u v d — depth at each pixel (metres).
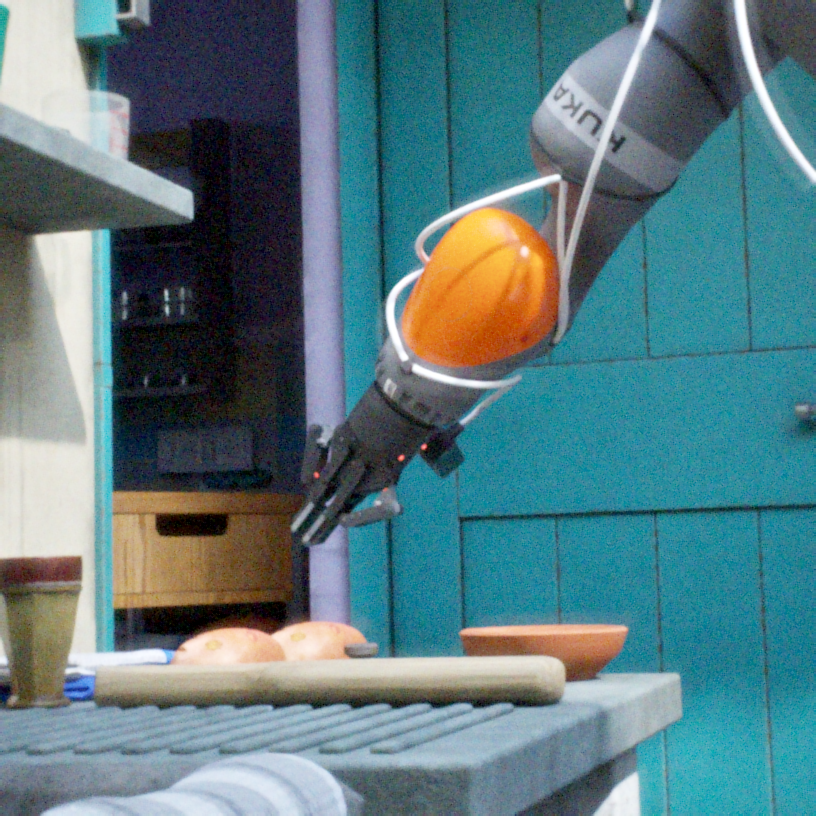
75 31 1.848
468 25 2.785
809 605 2.539
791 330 2.578
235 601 3.089
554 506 2.668
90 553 1.822
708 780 2.568
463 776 0.890
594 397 2.660
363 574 2.741
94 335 1.852
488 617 2.699
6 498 1.670
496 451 2.706
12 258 1.704
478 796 0.893
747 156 2.619
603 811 1.467
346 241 2.794
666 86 1.557
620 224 1.625
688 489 2.602
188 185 4.950
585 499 2.653
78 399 1.815
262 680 1.264
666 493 2.612
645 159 1.570
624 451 2.638
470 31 2.783
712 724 2.572
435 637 2.716
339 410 2.797
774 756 2.539
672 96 1.559
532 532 2.686
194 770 0.894
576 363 2.684
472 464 2.717
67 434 1.789
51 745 0.993
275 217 4.870
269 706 1.231
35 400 1.732
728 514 2.588
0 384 1.671
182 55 4.987
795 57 1.488
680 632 2.598
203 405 4.872
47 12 1.797
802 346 2.571
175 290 4.731
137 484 4.906
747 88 1.606
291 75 4.891
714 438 2.594
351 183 2.800
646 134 1.559
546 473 2.676
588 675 1.477
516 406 2.701
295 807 0.740
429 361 1.652
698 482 2.597
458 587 2.709
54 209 1.608
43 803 0.901
